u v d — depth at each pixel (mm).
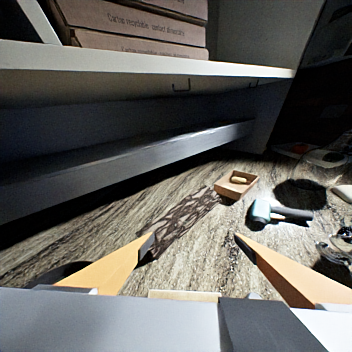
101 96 356
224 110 785
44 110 399
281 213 349
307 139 832
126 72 189
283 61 482
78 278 52
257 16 466
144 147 383
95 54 161
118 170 366
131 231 379
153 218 416
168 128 701
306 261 260
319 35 588
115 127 543
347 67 588
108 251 331
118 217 439
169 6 208
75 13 165
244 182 512
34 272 305
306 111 795
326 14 543
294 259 266
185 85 357
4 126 370
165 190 554
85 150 447
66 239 381
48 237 396
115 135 560
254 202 389
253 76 356
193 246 316
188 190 534
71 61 153
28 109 379
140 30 208
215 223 370
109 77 201
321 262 256
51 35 136
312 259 262
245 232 333
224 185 532
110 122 522
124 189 603
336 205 376
